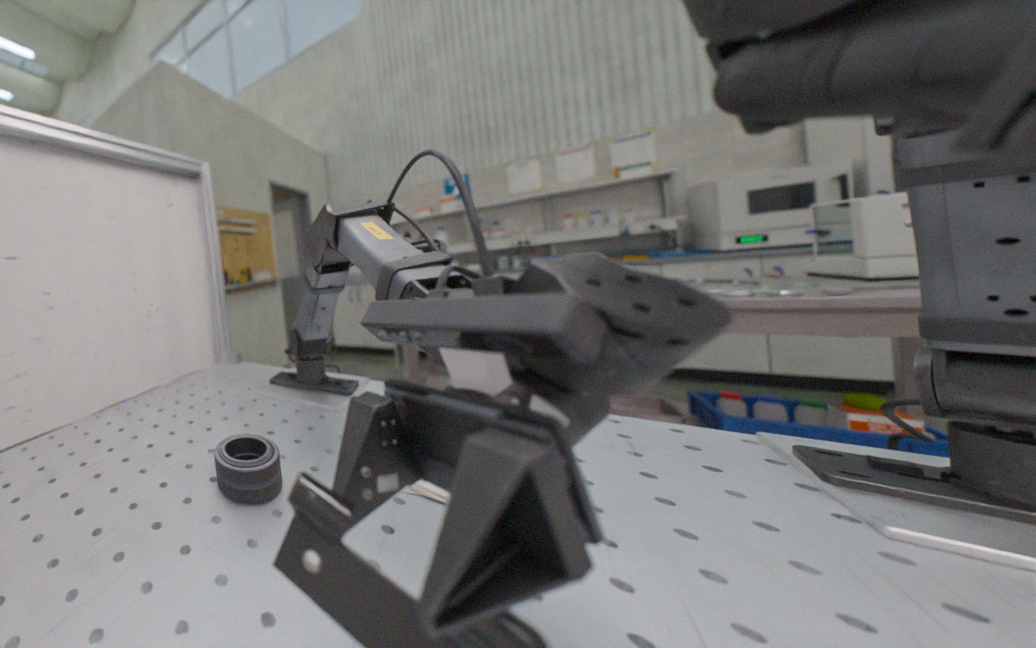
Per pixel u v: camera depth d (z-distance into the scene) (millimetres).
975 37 113
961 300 255
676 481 342
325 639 235
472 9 3084
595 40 2593
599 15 2566
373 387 685
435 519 329
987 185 237
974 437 268
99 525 376
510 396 199
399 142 3615
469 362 208
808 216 1854
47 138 674
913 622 207
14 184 644
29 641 258
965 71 116
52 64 7997
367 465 218
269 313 2879
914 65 124
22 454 570
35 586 306
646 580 249
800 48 149
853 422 1049
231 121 2663
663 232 2454
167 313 900
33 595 297
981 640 195
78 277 721
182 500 402
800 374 1851
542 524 148
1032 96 99
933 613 210
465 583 150
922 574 232
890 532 258
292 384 714
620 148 2556
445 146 3332
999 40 109
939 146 246
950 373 265
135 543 343
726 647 205
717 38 160
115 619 267
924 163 252
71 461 527
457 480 161
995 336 246
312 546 196
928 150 249
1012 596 214
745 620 218
